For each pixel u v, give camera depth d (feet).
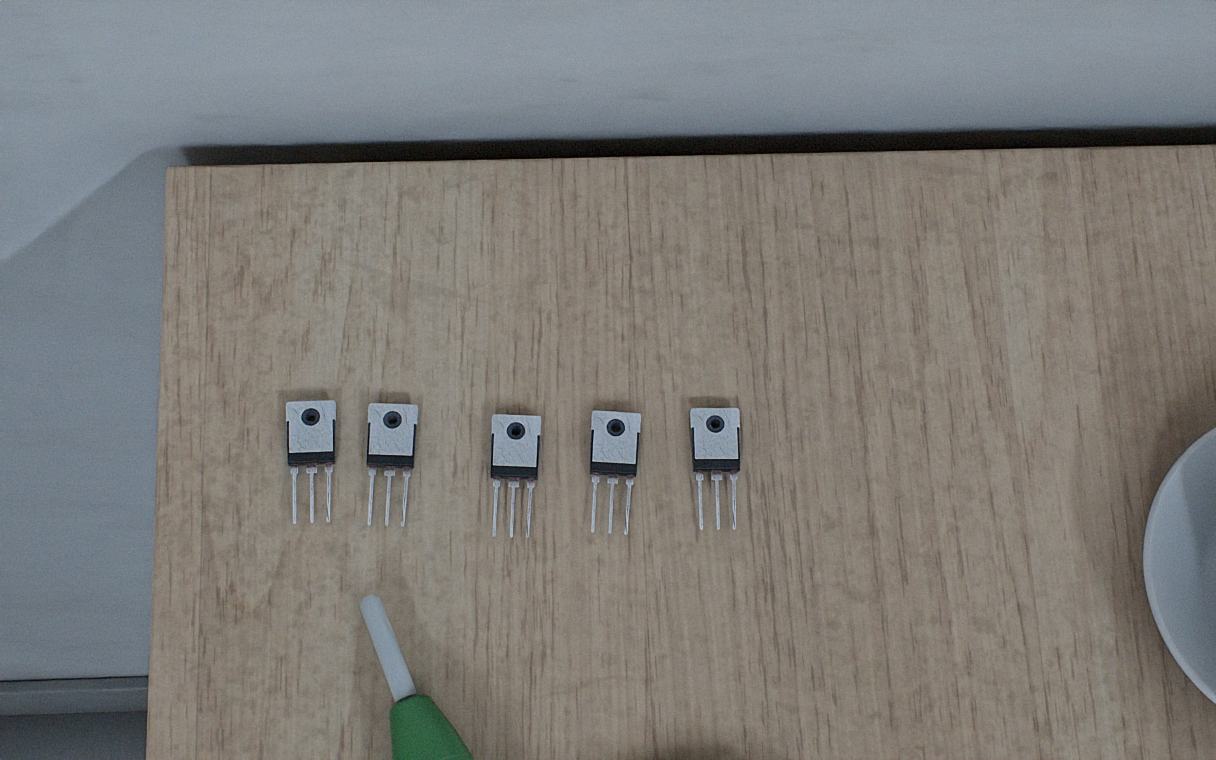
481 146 2.459
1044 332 2.346
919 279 2.363
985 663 2.216
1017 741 2.189
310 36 2.205
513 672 2.196
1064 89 2.383
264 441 2.272
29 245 2.668
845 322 2.342
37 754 5.140
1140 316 2.357
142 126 2.379
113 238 2.658
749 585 2.236
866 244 2.375
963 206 2.395
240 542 2.233
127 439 3.381
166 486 2.251
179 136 2.405
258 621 2.205
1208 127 2.488
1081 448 2.301
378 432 2.263
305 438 2.258
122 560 4.039
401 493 2.258
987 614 2.234
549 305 2.337
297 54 2.240
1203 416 2.319
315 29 2.192
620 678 2.198
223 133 2.402
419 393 2.297
